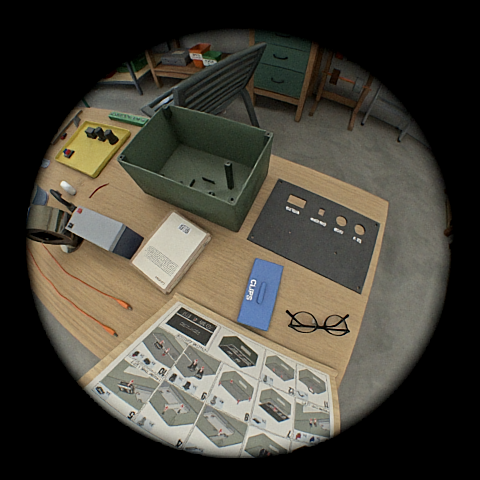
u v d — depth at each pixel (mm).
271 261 446
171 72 1744
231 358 324
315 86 1773
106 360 240
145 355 273
